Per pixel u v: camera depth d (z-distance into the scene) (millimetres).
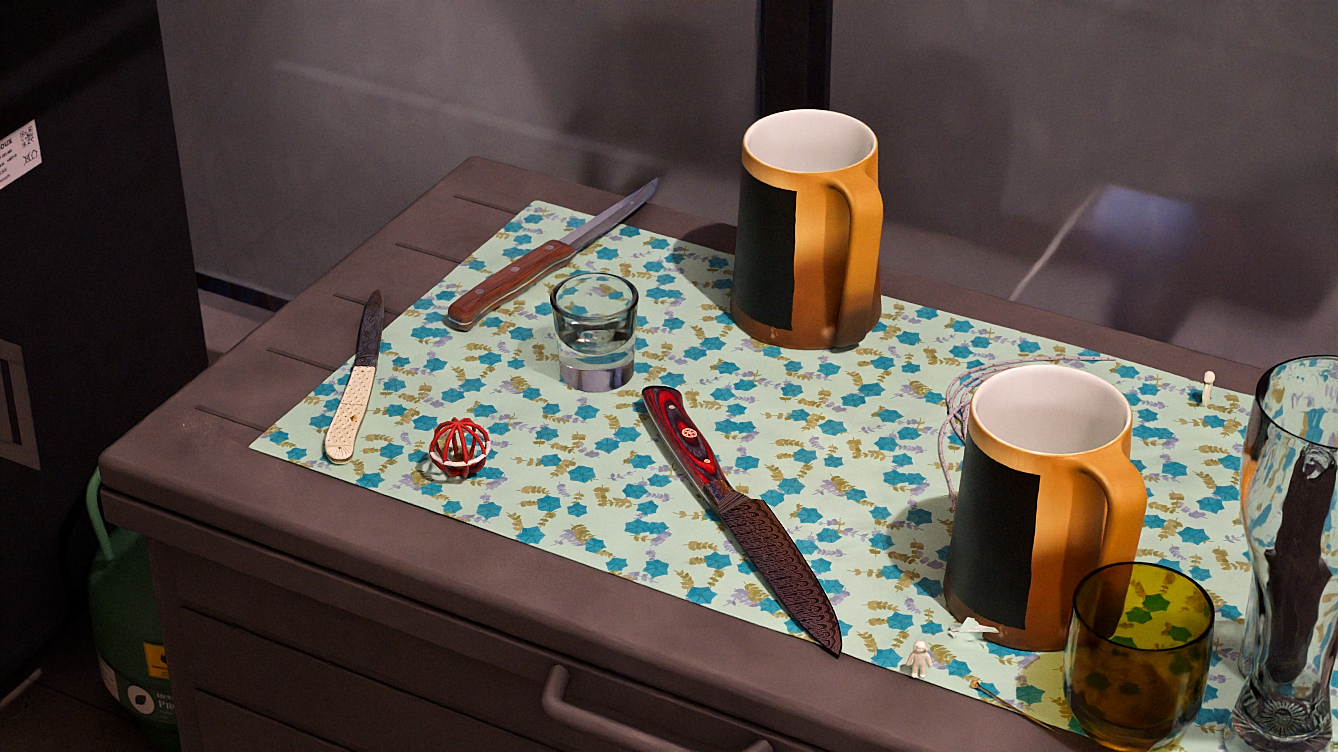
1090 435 1410
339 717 1603
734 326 1684
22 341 1993
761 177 1605
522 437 1576
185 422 1597
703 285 1729
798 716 1363
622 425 1586
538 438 1575
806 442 1568
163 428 1591
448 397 1615
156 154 2086
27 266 1973
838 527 1493
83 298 2049
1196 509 1505
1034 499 1341
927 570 1457
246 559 1543
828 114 1658
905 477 1536
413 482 1537
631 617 1426
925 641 1403
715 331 1679
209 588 1601
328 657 1580
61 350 2042
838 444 1566
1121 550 1328
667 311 1701
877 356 1651
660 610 1431
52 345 2029
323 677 1589
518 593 1446
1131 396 1608
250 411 1606
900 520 1499
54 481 2081
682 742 1444
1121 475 1309
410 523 1504
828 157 1678
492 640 1463
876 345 1662
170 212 2126
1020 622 1385
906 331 1676
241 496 1529
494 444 1570
